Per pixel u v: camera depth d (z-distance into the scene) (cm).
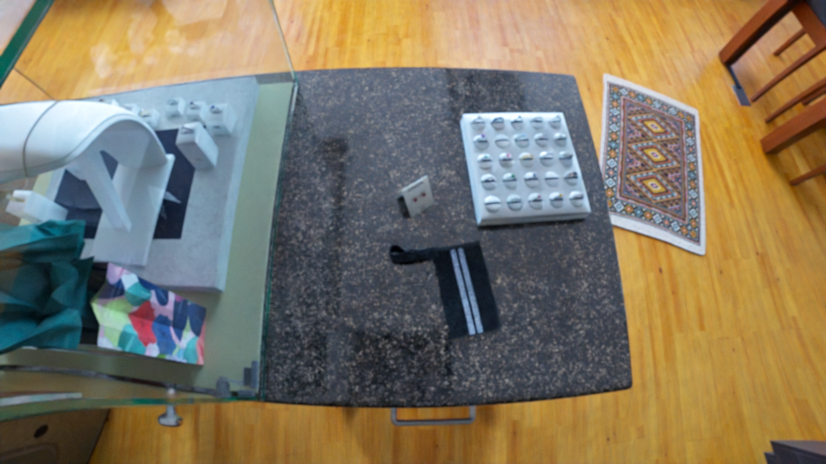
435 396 53.1
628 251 157.4
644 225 161.0
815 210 165.3
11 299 25.1
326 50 196.5
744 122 185.8
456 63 192.9
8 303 24.5
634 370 139.4
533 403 136.3
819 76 200.7
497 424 133.8
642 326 145.7
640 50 202.4
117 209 52.0
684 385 136.0
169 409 34.3
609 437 130.2
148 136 52.0
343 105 70.5
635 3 219.9
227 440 130.2
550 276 59.3
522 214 60.0
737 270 153.6
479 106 70.5
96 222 57.1
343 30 202.1
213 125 60.1
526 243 61.2
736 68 201.8
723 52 199.1
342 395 53.1
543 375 53.9
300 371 54.2
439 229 62.0
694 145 177.6
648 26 211.6
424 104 70.6
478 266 59.7
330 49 196.7
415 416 135.2
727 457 124.8
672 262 155.4
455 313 57.0
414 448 131.0
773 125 185.7
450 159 66.4
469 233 61.7
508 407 136.0
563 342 55.6
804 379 135.1
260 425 132.9
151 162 58.5
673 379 137.2
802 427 128.5
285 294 58.2
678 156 174.7
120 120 41.1
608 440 129.8
